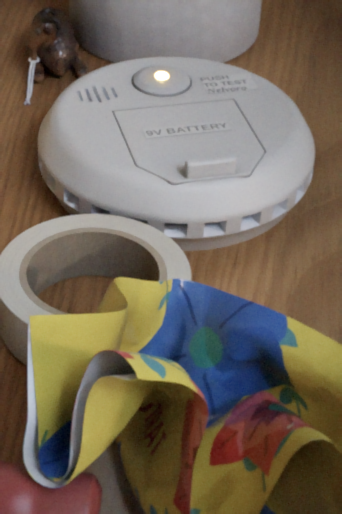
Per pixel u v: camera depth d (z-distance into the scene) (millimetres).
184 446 324
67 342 337
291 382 373
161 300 387
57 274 458
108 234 448
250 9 603
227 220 461
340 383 357
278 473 318
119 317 345
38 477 336
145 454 358
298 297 451
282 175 470
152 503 345
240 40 609
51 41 585
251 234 480
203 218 458
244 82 522
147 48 597
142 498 351
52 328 335
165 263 431
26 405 405
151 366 298
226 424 361
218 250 477
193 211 458
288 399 387
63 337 336
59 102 510
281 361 368
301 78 596
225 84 520
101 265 460
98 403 317
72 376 338
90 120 496
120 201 463
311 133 551
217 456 351
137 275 453
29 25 651
